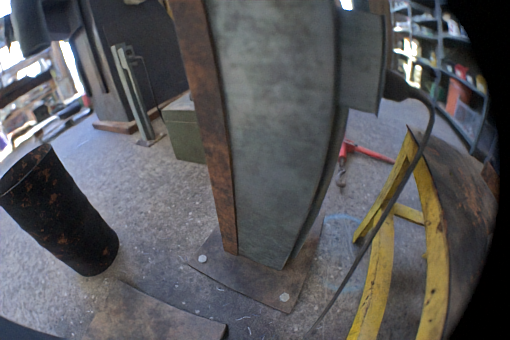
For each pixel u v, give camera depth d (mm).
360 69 105
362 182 494
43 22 94
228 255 435
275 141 188
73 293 399
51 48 4714
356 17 76
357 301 242
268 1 99
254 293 343
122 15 845
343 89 129
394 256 268
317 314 263
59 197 333
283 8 97
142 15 949
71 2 615
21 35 84
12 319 282
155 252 491
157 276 431
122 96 1081
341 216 432
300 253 386
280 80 143
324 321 244
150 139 1025
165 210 610
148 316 326
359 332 118
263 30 120
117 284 399
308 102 139
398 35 1409
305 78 127
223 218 344
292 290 322
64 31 762
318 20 87
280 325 274
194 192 649
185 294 382
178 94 1470
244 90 172
